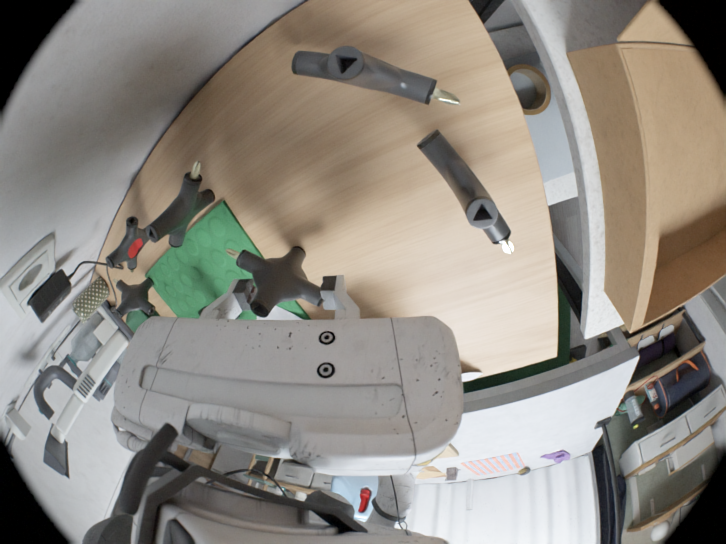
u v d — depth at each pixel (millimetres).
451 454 735
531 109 357
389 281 217
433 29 106
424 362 113
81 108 59
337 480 850
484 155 147
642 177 91
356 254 207
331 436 81
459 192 114
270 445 95
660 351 993
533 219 163
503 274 193
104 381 489
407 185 169
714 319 529
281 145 165
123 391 95
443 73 122
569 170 434
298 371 113
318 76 104
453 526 872
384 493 585
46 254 113
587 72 93
